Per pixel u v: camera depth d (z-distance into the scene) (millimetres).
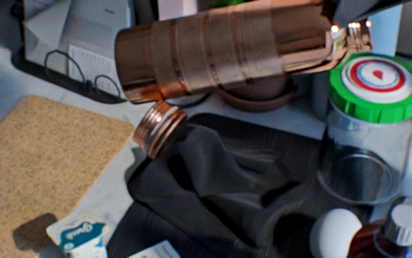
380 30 952
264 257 882
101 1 1060
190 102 1121
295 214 932
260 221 894
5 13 1337
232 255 885
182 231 914
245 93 1083
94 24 1087
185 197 949
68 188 978
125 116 1098
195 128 991
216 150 986
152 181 970
